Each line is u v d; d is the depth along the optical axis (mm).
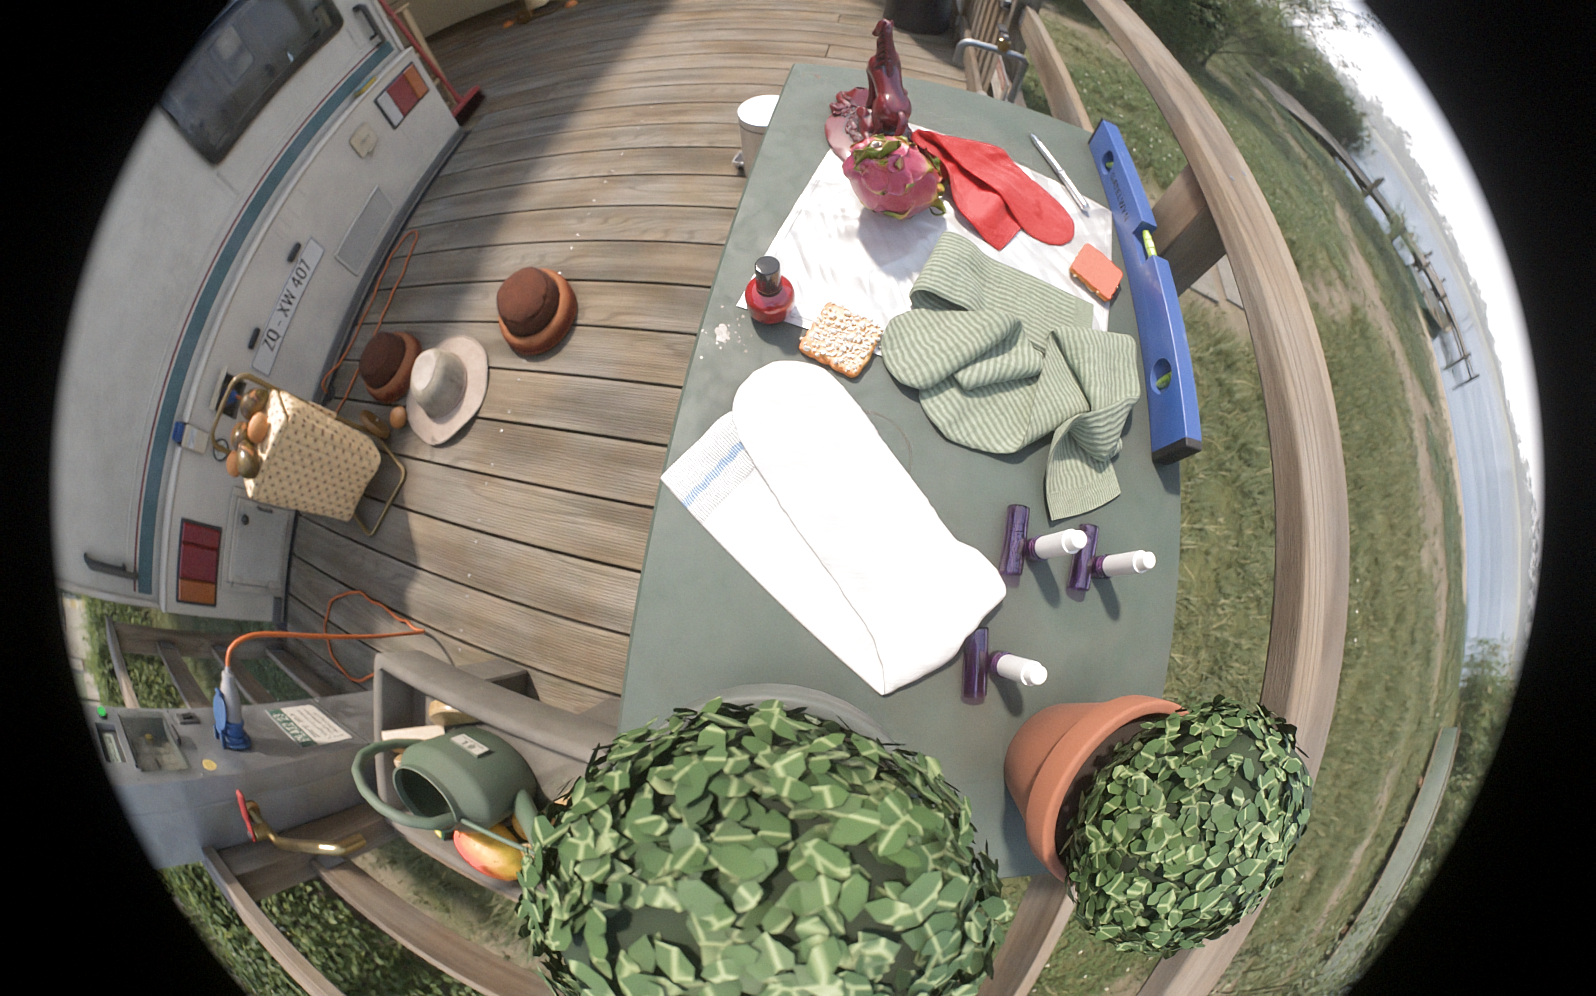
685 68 1480
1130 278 398
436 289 1253
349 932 805
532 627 1045
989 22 1049
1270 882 76
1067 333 362
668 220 1276
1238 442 1640
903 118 357
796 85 460
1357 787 1146
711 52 1506
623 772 112
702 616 339
